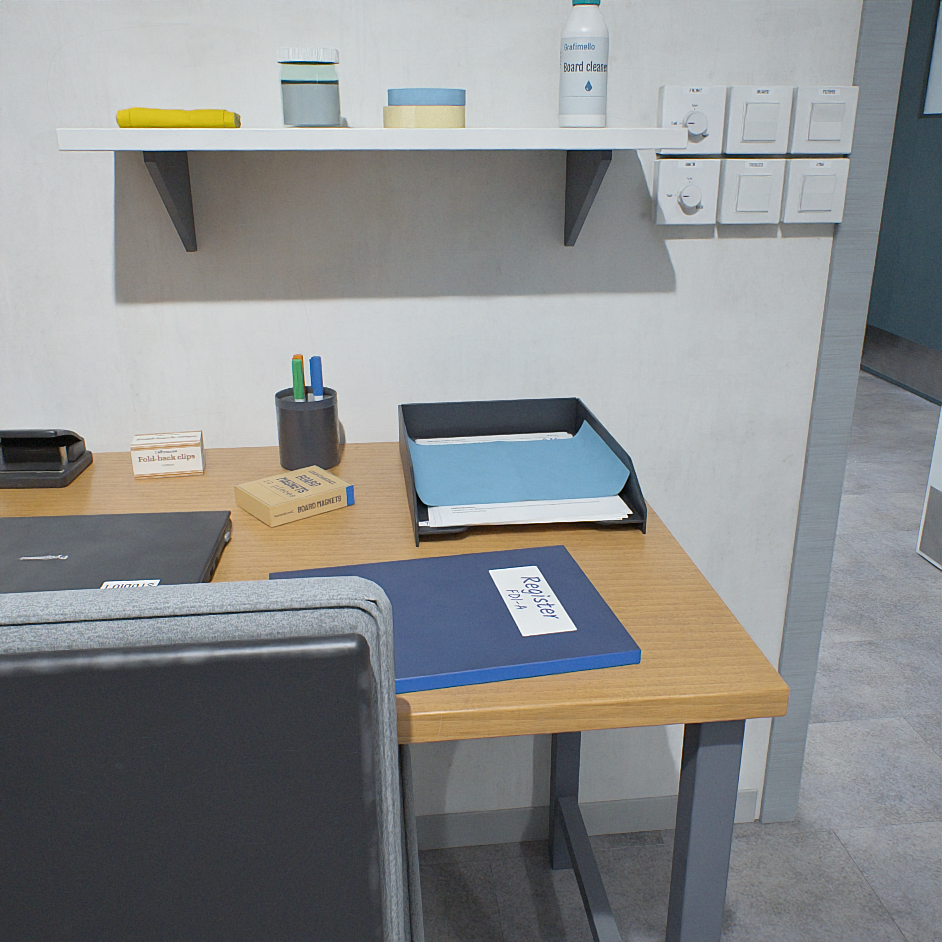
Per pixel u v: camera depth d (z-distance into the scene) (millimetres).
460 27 1167
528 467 1160
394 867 664
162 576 877
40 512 1085
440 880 1532
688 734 815
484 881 1530
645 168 1252
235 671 542
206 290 1240
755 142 1228
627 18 1186
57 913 605
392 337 1291
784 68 1229
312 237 1233
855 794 1730
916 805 1701
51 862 587
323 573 904
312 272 1248
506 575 900
